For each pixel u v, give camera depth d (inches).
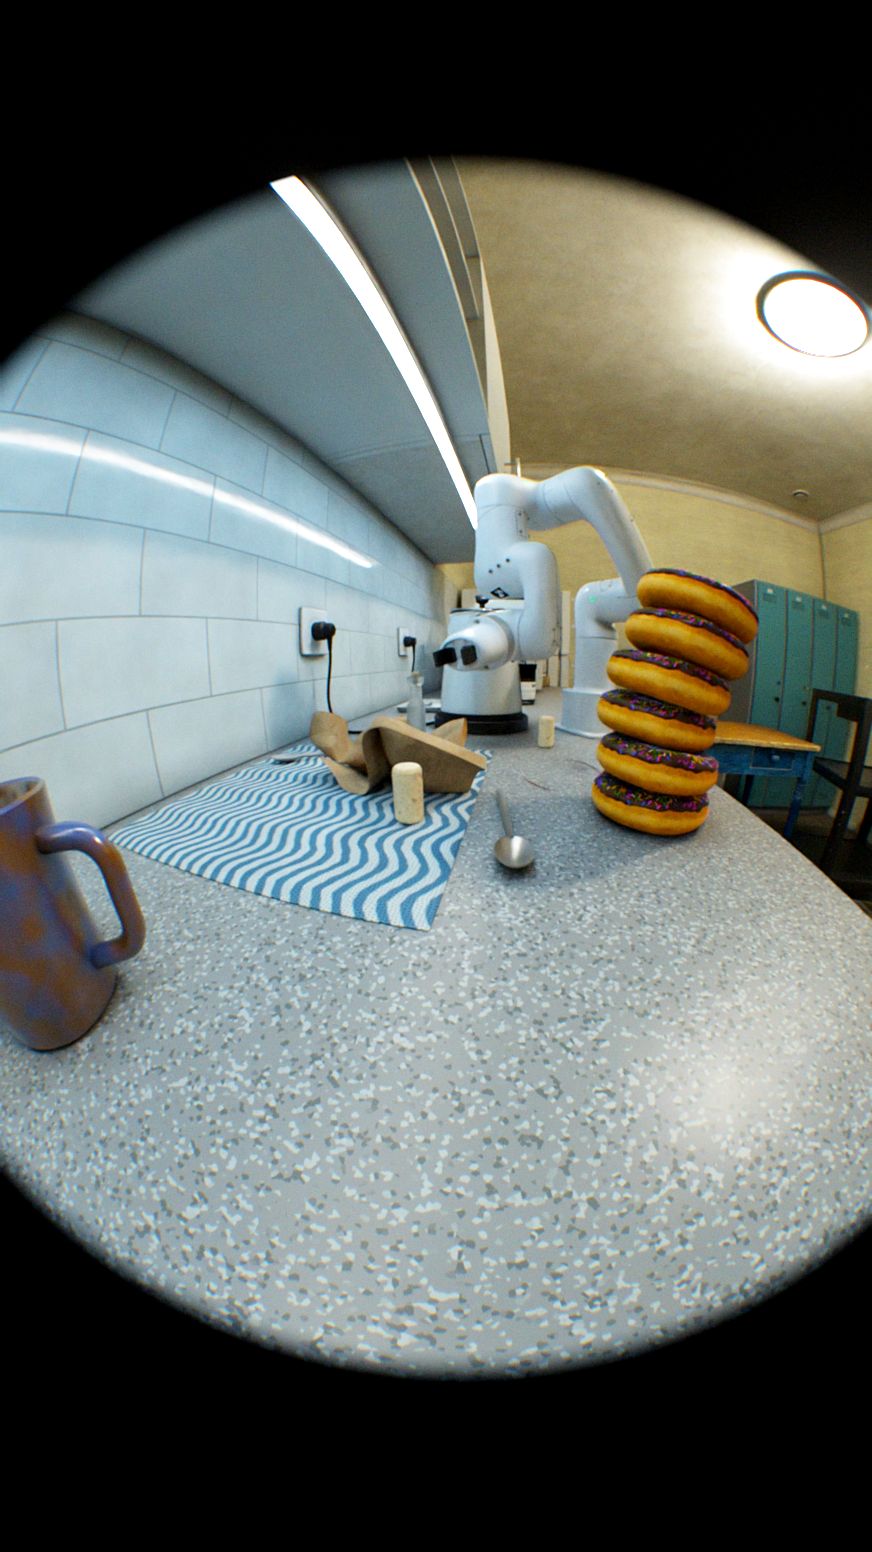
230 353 6.51
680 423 49.53
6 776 4.96
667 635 8.11
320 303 5.21
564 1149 2.42
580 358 36.45
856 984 3.13
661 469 73.70
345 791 13.46
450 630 24.04
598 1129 2.60
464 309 11.99
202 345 5.18
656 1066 3.30
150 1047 2.90
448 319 7.31
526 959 5.63
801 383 18.45
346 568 26.39
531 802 12.55
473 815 11.54
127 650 9.64
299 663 22.02
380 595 33.88
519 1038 4.09
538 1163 2.29
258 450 13.33
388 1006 4.64
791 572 78.29
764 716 79.99
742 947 5.06
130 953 3.58
